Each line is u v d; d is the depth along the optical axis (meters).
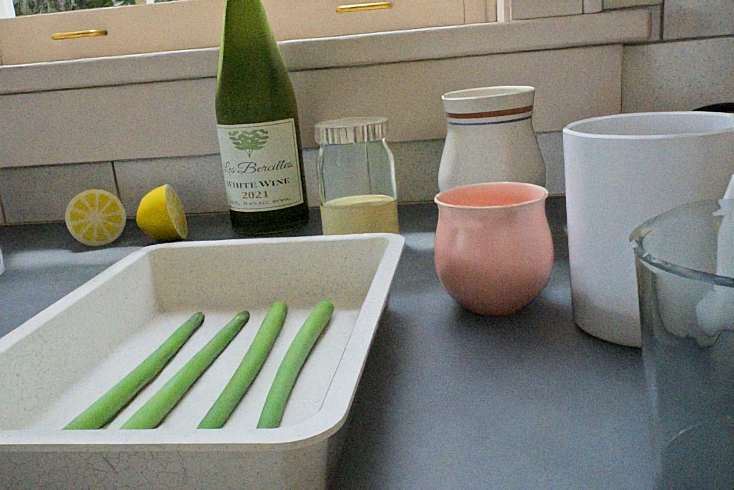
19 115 0.840
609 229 0.403
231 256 0.529
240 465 0.274
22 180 0.880
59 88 0.812
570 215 0.432
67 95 0.825
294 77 0.785
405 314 0.497
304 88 0.787
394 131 0.787
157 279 0.532
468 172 0.641
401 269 0.593
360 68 0.773
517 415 0.357
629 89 0.757
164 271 0.536
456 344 0.443
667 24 0.735
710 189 0.382
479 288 0.461
